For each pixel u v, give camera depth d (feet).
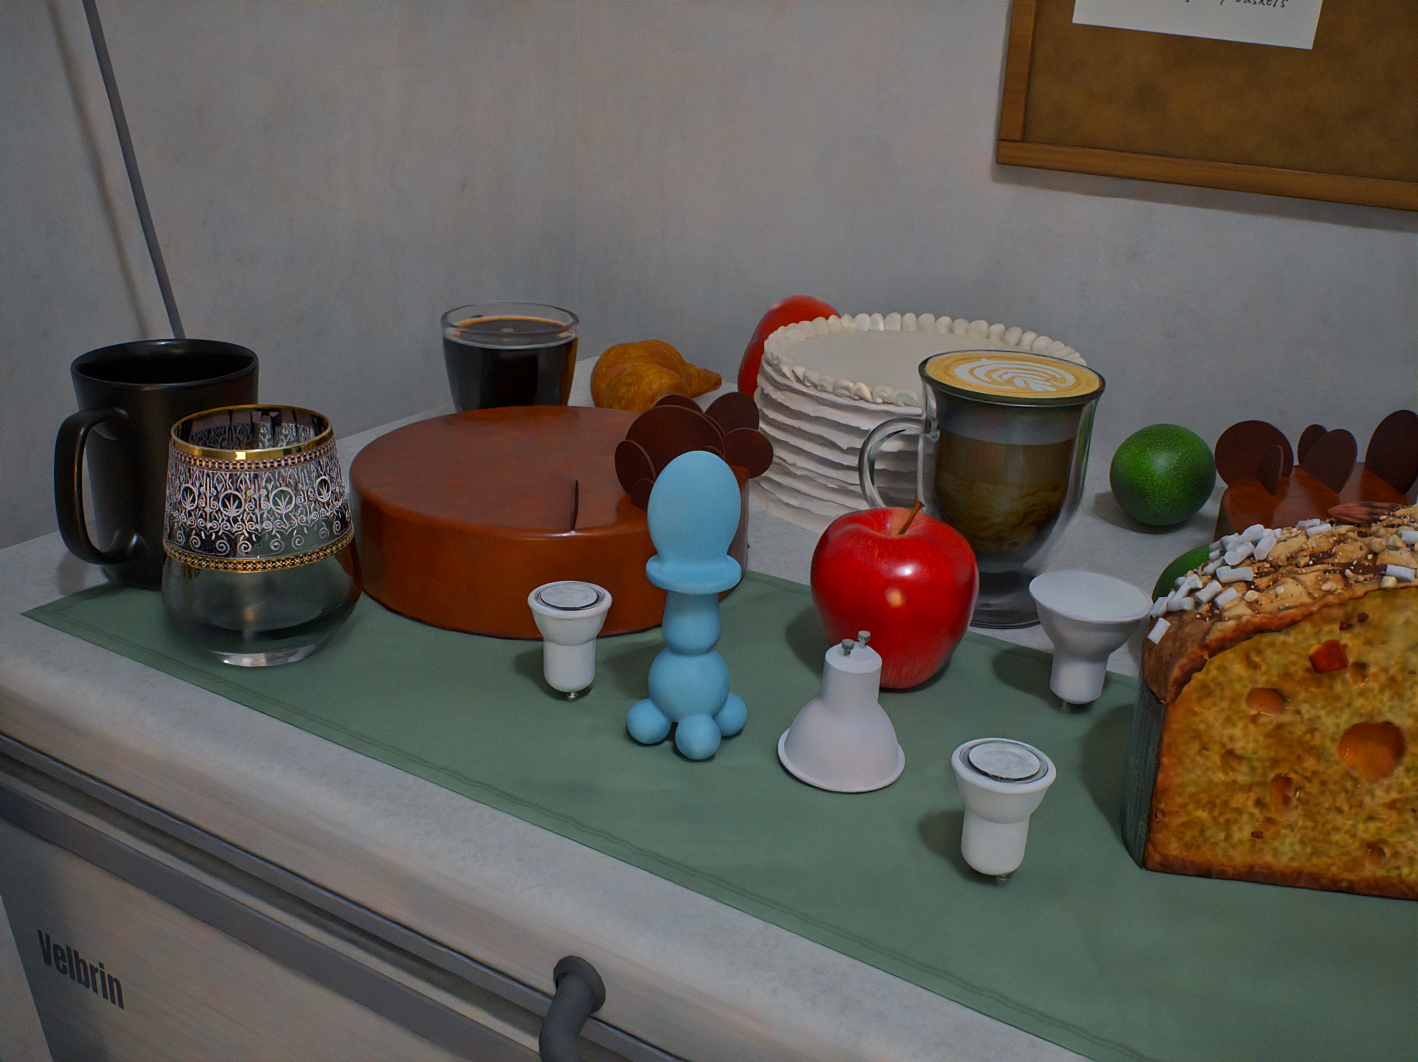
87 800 2.174
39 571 2.441
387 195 3.459
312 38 3.169
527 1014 1.780
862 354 2.950
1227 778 1.701
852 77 3.527
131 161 2.579
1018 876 1.736
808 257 3.728
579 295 4.149
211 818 1.953
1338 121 2.967
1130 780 1.786
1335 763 1.675
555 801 1.848
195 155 2.988
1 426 2.765
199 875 2.031
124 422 2.247
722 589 1.878
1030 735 2.052
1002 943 1.617
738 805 1.856
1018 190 3.389
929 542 2.068
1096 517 2.872
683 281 3.950
